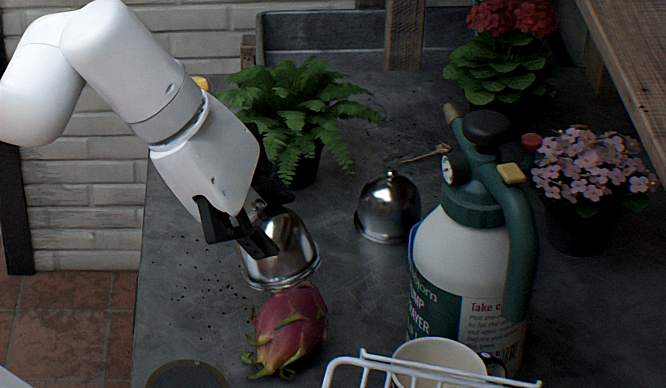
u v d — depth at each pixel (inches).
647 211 61.10
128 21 45.14
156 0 98.13
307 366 54.79
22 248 112.82
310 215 63.28
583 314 55.80
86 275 113.76
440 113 69.51
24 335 108.06
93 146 106.41
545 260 58.92
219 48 99.70
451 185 49.20
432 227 50.93
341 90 63.16
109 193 108.85
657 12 44.83
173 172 47.15
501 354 51.61
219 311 58.16
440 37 92.20
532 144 48.58
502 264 49.41
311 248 50.50
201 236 62.73
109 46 44.71
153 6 98.54
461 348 49.92
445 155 49.17
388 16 73.63
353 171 65.93
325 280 59.22
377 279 58.93
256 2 97.27
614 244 59.38
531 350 54.32
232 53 99.83
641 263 58.14
